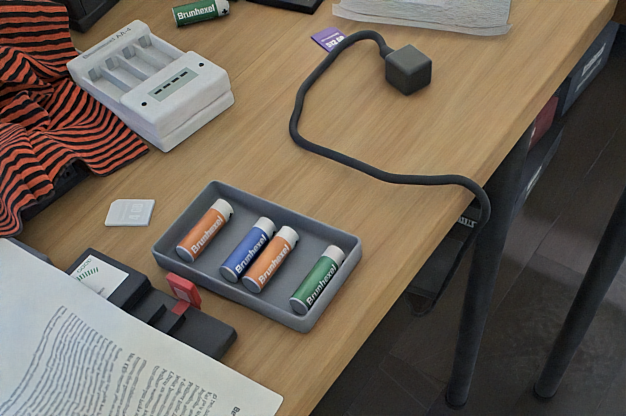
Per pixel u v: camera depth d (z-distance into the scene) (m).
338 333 0.373
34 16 0.472
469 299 0.877
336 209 0.420
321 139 0.453
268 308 0.368
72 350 0.350
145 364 0.338
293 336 0.374
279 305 0.383
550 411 1.163
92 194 0.441
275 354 0.368
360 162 0.418
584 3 0.511
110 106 0.468
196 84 0.447
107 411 0.350
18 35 0.475
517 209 1.369
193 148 0.457
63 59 0.498
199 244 0.396
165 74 0.455
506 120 0.451
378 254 0.399
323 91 0.478
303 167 0.441
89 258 0.383
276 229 0.403
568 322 0.960
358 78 0.483
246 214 0.420
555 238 1.356
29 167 0.411
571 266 1.318
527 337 1.242
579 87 1.527
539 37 0.494
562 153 1.476
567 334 0.979
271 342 0.373
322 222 0.394
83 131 0.464
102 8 0.538
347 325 0.375
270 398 0.353
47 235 0.425
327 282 0.379
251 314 0.383
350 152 0.445
